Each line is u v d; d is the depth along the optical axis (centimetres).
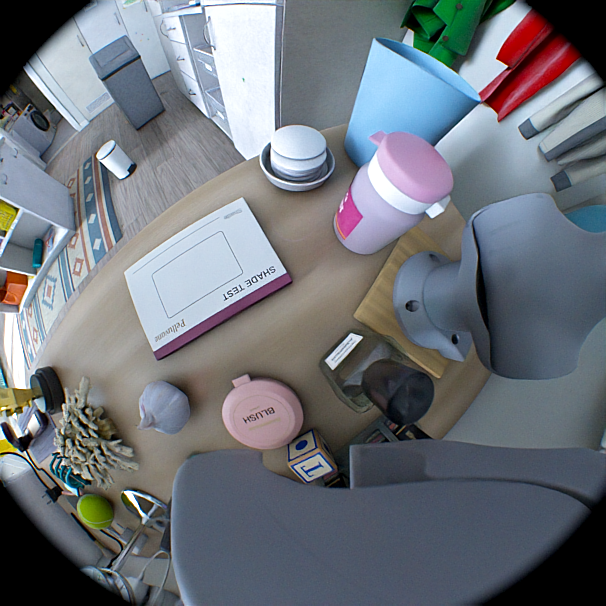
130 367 13.8
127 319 14.4
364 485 5.4
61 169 77.0
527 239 5.7
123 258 15.1
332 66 33.0
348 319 17.3
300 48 24.2
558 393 8.2
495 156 35.4
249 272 15.6
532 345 5.5
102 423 11.0
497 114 24.8
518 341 6.3
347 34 22.3
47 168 71.9
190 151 96.7
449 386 17.8
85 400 9.9
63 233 65.7
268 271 15.8
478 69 18.4
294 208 18.1
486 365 8.7
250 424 13.3
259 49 24.2
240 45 25.3
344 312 17.3
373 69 8.7
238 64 33.0
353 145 17.5
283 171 16.2
